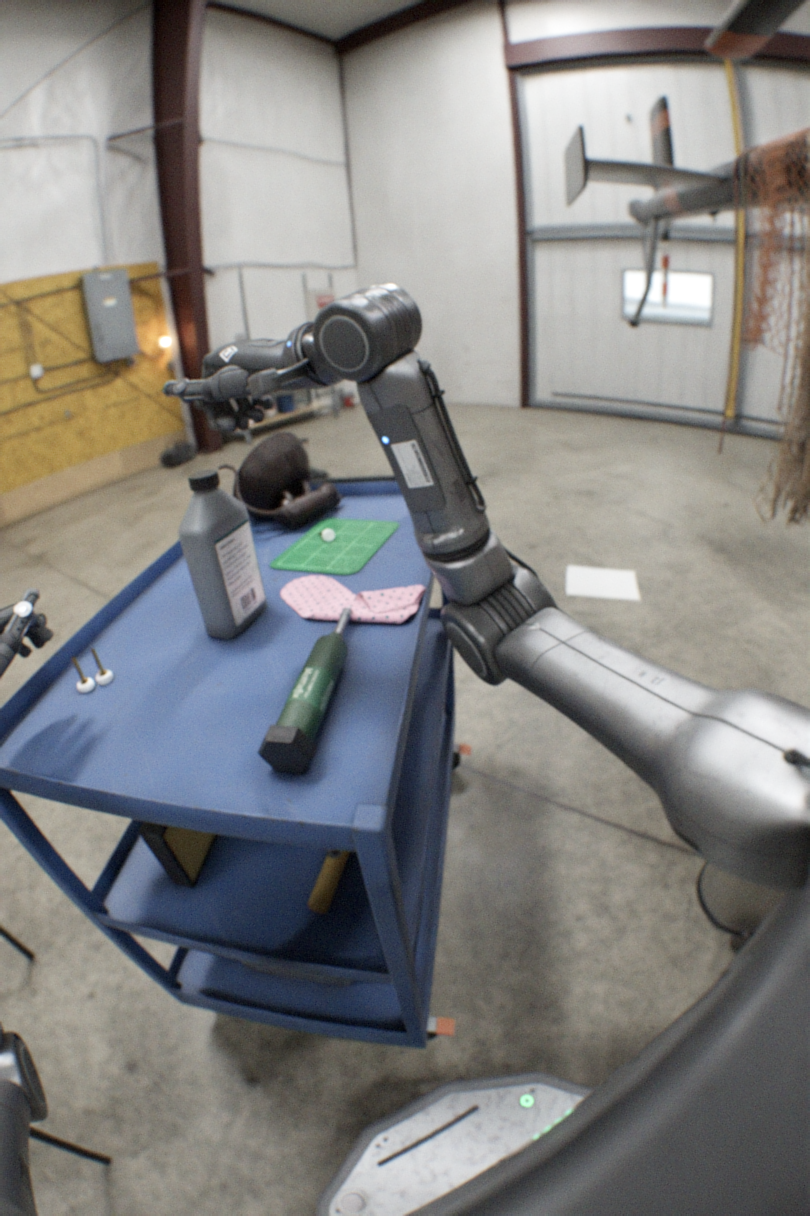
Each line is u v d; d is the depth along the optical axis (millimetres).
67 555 3451
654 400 6161
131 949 705
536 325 6541
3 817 510
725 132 3868
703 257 4902
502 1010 938
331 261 7056
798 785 228
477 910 1163
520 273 6142
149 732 546
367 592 765
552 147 5082
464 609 523
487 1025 911
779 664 1858
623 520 3243
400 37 4937
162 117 3907
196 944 611
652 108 2213
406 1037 748
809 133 853
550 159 5191
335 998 824
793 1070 83
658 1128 81
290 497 1029
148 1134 662
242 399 561
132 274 4660
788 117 3302
